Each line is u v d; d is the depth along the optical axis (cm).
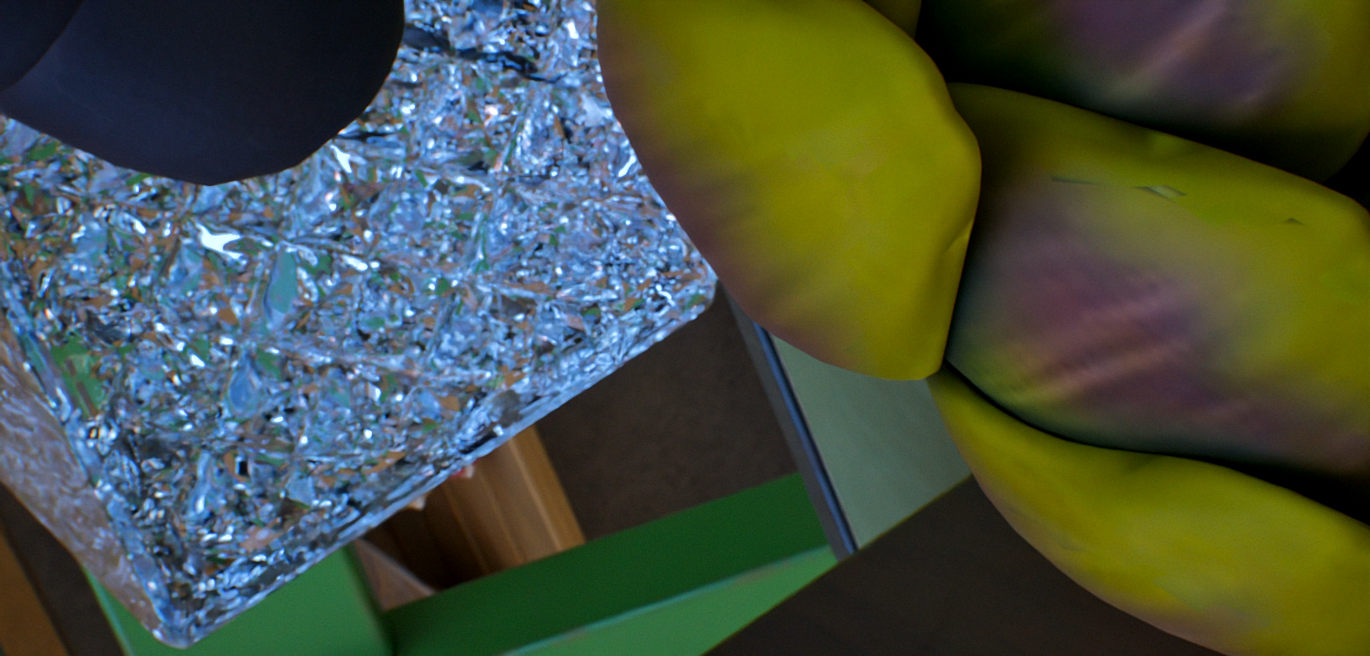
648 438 265.4
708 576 94.2
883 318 17.1
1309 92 16.0
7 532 244.9
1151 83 16.3
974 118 16.9
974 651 39.7
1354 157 16.7
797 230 16.9
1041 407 17.7
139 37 10.8
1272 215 16.1
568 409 261.6
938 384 18.7
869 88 16.2
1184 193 16.2
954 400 18.5
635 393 263.9
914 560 41.8
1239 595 17.4
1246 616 17.4
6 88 11.0
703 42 16.8
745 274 17.5
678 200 17.6
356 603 93.8
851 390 46.3
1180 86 16.2
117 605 92.8
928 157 16.3
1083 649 38.9
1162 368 16.8
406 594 229.2
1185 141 16.3
